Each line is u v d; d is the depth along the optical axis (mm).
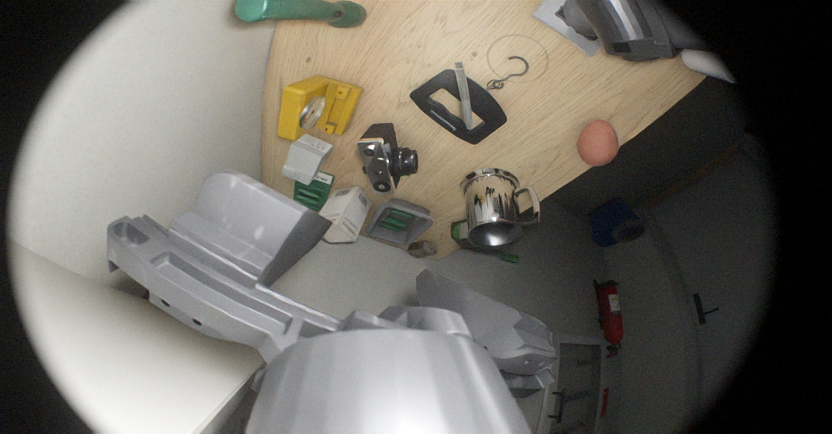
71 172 63
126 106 87
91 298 70
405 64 217
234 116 252
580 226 1362
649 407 420
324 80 232
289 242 64
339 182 440
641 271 976
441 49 190
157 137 144
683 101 429
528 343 66
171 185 204
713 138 449
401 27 171
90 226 99
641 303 882
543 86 199
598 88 171
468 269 718
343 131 308
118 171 115
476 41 171
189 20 73
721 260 484
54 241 59
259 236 53
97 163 87
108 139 88
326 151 324
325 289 517
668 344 577
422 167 369
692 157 638
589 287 989
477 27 154
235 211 50
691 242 724
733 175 425
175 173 201
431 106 251
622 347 843
